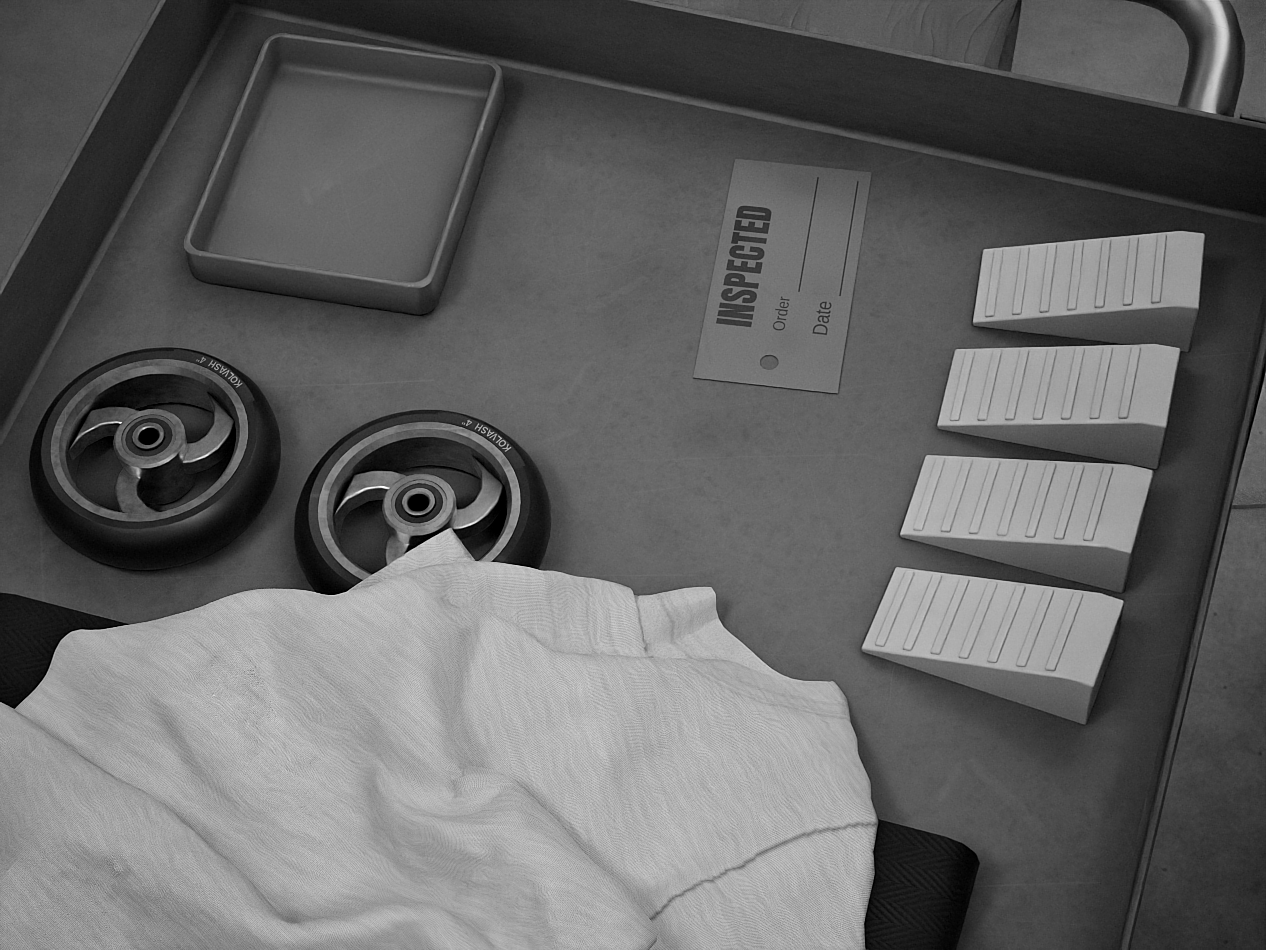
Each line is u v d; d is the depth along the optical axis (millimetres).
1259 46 1960
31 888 934
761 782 968
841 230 1151
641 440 1094
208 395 1093
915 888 947
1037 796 996
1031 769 1002
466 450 1071
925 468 1076
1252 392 1027
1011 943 963
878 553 1059
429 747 943
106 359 1129
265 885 950
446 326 1131
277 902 945
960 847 957
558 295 1138
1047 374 1083
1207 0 1149
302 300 1142
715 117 1191
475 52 1217
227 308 1142
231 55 1225
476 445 1064
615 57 1191
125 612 1058
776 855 949
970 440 1088
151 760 975
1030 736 1010
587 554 1064
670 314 1130
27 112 1972
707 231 1155
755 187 1167
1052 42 1970
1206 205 1150
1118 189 1158
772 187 1166
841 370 1110
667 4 1155
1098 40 1970
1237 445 1016
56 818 935
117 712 981
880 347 1116
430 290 1122
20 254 1091
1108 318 1099
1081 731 1010
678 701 983
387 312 1137
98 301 1147
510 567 1004
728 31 1155
